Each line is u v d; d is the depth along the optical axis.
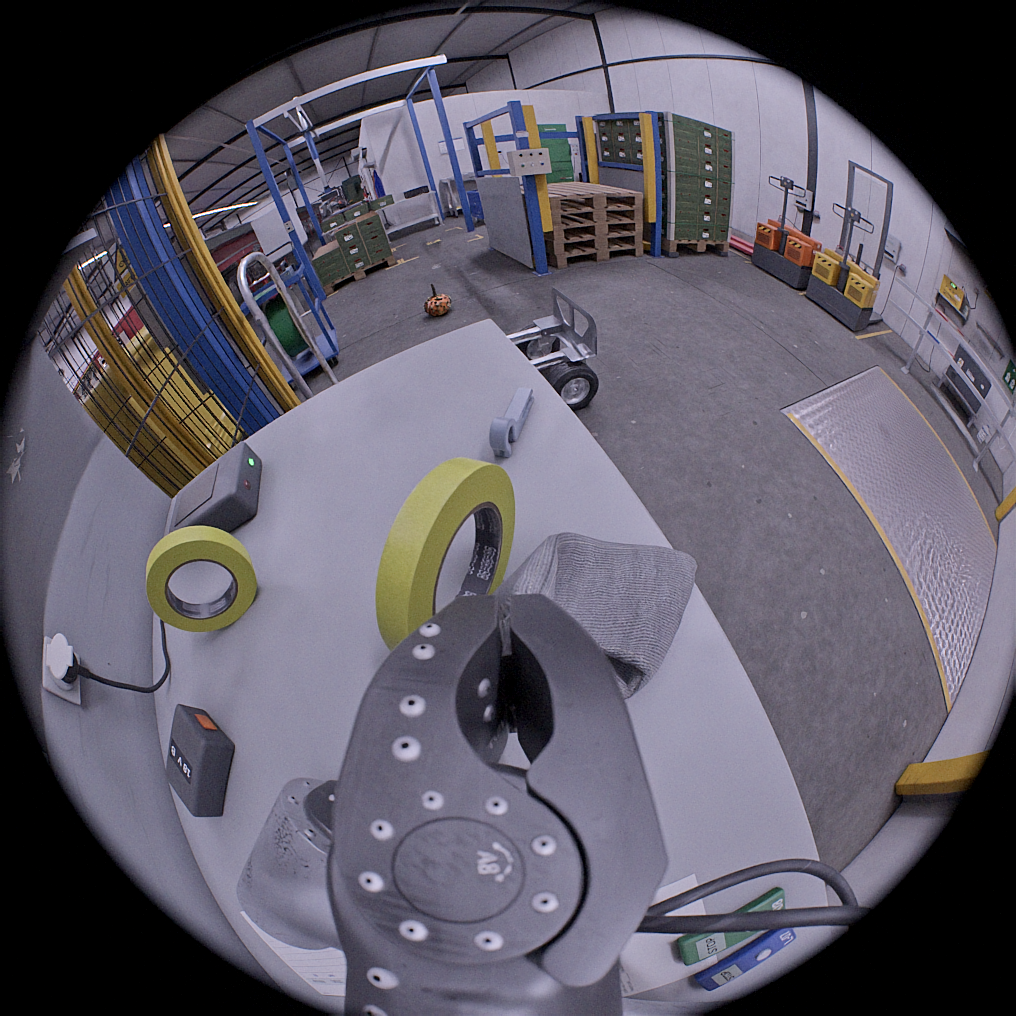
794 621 1.003
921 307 1.294
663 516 1.310
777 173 2.007
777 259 2.259
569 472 0.305
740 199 3.057
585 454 0.312
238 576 0.256
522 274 2.654
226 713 0.227
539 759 0.060
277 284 0.959
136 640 0.247
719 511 1.280
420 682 0.080
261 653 0.257
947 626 0.671
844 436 1.353
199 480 0.329
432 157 3.853
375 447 0.360
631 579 0.232
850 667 0.839
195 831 0.143
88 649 0.146
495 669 0.110
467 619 0.111
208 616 0.246
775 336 1.858
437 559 0.161
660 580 0.224
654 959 0.078
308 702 0.232
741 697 0.191
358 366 2.225
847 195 0.944
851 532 1.103
